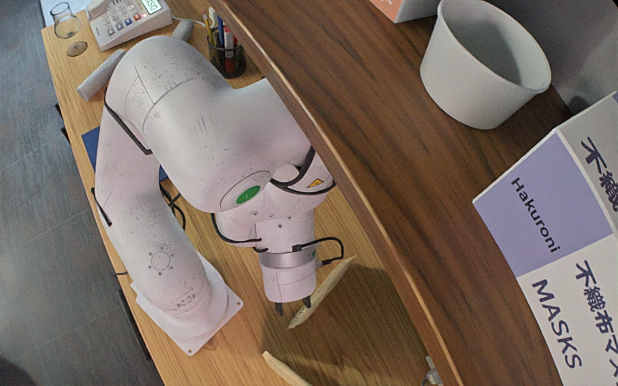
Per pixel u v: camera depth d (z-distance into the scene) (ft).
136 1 2.683
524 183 0.516
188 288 1.441
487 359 0.608
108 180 1.354
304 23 0.762
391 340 2.285
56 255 5.214
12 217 5.329
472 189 0.679
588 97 0.677
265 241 1.691
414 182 0.677
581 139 0.401
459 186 0.679
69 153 5.577
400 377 2.237
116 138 1.174
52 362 4.885
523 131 0.722
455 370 0.606
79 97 2.625
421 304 0.632
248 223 1.426
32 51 6.124
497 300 0.632
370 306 2.328
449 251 0.650
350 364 2.250
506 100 0.581
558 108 0.753
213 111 0.854
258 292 2.330
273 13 0.767
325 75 0.726
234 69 2.681
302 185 1.211
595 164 0.393
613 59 0.528
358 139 0.692
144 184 1.453
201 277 1.510
